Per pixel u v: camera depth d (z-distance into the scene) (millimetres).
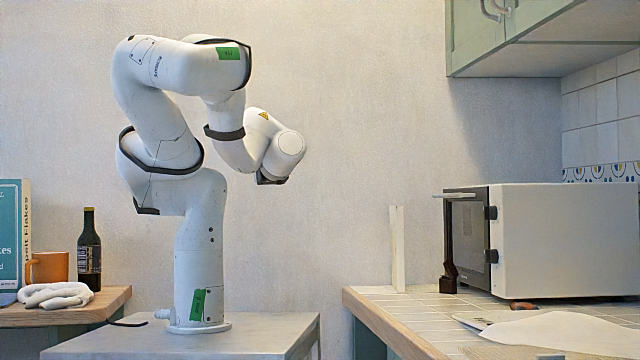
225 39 1318
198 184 1428
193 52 1216
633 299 1652
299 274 1978
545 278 1566
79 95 1927
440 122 2033
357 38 2013
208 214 1432
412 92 2026
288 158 1563
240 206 1966
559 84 2074
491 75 1999
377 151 2011
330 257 1989
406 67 2026
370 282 1999
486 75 1997
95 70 1933
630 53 1702
